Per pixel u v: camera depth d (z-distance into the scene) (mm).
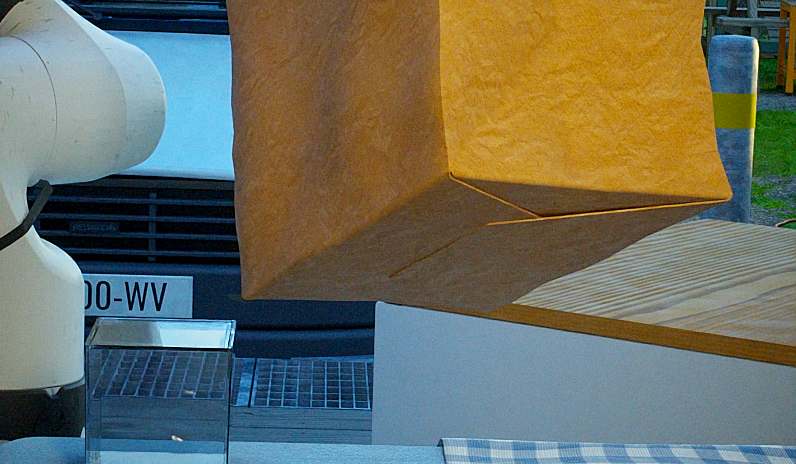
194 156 6093
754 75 5339
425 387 2653
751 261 2916
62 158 1674
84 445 1462
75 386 1696
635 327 2485
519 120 1103
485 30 1096
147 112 1719
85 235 6087
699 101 1139
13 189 1638
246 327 6113
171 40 6517
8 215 1636
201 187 6162
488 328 2595
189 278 6071
